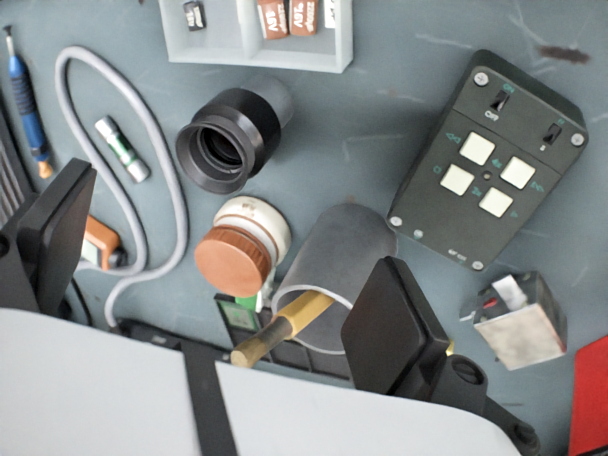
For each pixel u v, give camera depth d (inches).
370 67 8.82
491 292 10.91
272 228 11.71
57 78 11.68
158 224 14.53
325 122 10.02
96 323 21.90
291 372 17.23
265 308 14.77
